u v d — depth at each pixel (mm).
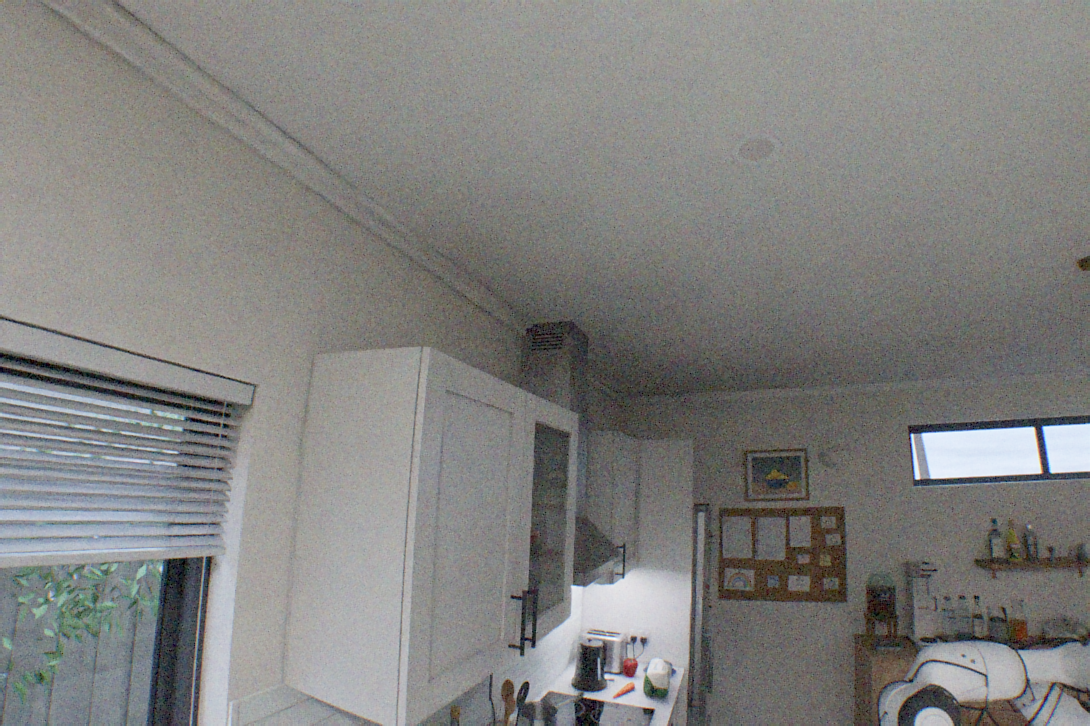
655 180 1084
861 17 608
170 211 744
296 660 853
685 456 2670
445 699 853
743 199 1125
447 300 1611
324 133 947
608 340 2349
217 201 834
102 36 605
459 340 1666
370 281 1258
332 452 958
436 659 858
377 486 892
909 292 1572
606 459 2274
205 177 809
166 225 737
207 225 814
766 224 1227
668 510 2619
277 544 904
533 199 1193
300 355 1020
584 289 1745
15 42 509
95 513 622
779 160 966
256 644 817
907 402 3018
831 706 2652
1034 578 2395
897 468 2931
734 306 1826
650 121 894
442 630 889
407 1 648
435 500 907
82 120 600
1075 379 2586
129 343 670
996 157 847
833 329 2025
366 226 1232
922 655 763
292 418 984
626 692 2029
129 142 671
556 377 2032
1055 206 973
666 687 1966
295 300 1016
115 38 624
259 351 917
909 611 2602
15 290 521
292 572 917
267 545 881
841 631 2775
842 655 2726
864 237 1237
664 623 2440
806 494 3121
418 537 845
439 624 882
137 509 672
